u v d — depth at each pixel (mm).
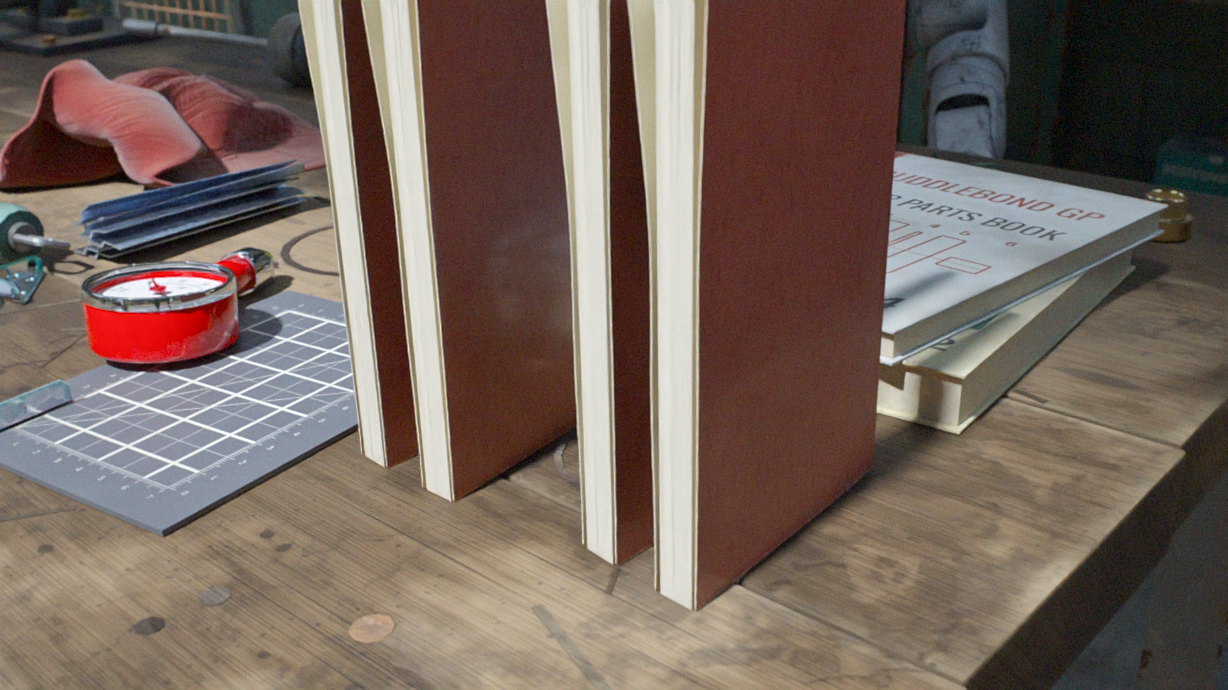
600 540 376
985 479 421
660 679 325
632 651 337
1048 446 442
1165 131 2560
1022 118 2762
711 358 326
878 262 394
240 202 706
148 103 767
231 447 447
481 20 371
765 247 335
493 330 410
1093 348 521
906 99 2200
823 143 346
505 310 413
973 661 330
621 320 346
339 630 348
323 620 353
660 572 361
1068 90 2625
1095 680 1634
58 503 418
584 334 353
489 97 383
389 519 404
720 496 348
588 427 364
